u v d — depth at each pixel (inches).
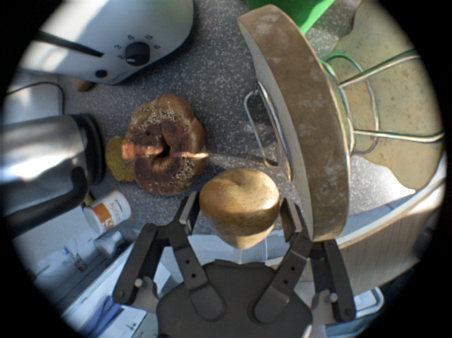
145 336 45.61
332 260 2.38
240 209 3.99
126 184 8.08
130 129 5.11
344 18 3.14
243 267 2.63
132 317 34.30
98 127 7.69
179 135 5.00
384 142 2.14
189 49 5.26
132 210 8.58
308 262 11.83
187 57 5.38
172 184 5.59
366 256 9.93
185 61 5.44
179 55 5.42
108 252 54.49
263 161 5.77
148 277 2.43
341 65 2.71
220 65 5.19
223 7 4.36
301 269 2.24
